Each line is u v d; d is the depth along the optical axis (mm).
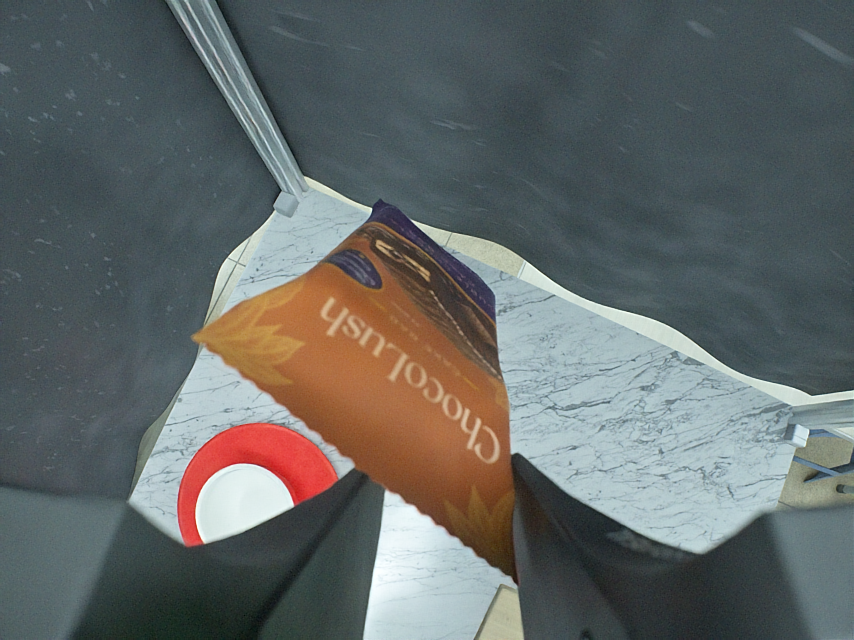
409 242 206
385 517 517
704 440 529
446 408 123
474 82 320
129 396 460
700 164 280
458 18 270
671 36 217
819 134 219
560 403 539
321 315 117
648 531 512
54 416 376
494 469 123
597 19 236
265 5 311
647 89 255
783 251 330
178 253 478
